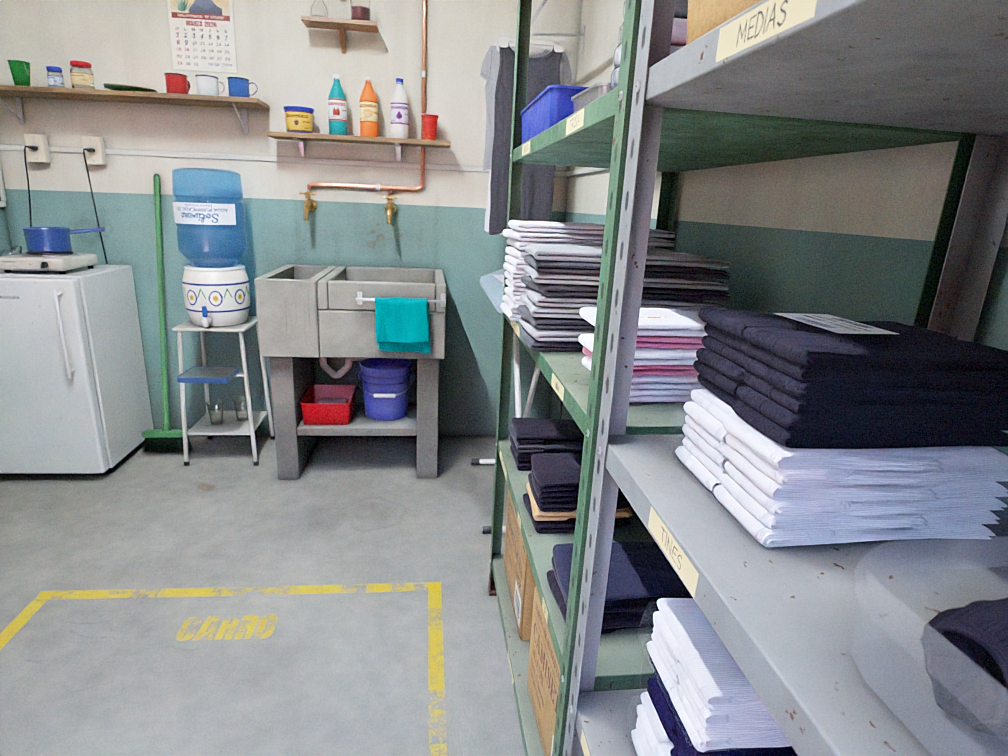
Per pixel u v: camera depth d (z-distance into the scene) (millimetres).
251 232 2625
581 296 1050
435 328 2283
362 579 1845
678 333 781
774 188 1091
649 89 546
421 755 1262
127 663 1464
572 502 1178
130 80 2393
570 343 1071
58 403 2245
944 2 268
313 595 1758
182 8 2335
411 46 2474
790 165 1043
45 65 2342
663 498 540
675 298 1074
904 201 789
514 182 1473
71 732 1265
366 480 2497
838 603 402
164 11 2334
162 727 1293
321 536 2068
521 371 2966
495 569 1714
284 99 2480
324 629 1621
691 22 511
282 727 1311
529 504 1267
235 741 1270
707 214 1355
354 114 2528
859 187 873
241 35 2391
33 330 2155
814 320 525
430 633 1626
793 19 328
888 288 816
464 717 1362
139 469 2491
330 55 2450
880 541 483
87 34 2327
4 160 2426
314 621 1650
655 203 1667
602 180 2176
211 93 2308
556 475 1172
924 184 756
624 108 607
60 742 1240
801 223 1011
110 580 1774
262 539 2031
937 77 405
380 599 1756
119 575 1799
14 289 2105
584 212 2423
